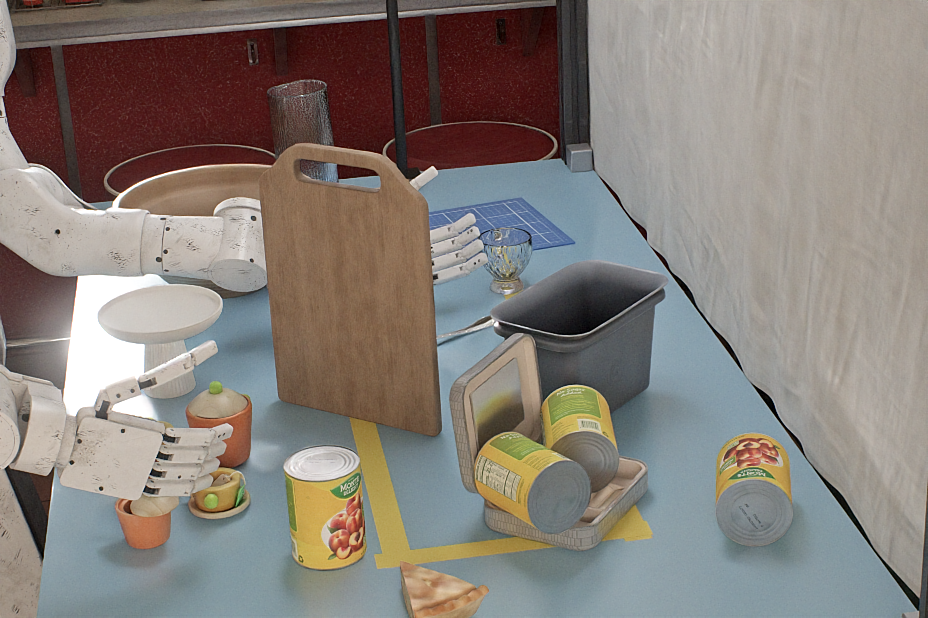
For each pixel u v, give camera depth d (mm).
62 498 1913
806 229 1857
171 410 2105
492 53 3924
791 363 1947
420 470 1934
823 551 1736
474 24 3894
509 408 1857
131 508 1783
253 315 2365
